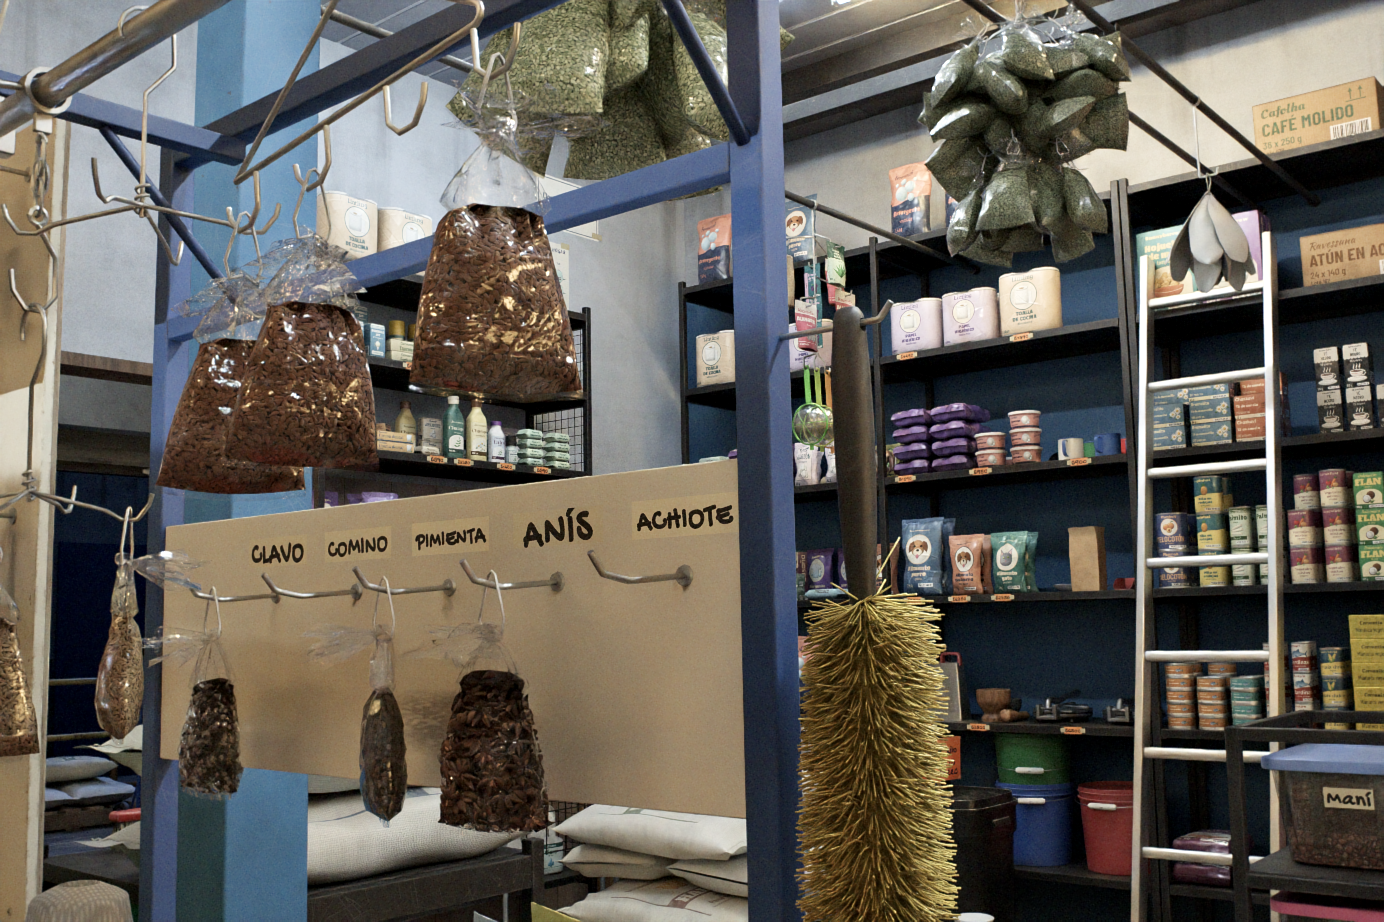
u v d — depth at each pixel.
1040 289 4.500
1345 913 2.339
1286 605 4.262
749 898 0.747
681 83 1.554
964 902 3.972
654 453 5.777
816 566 5.339
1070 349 4.776
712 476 0.796
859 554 0.727
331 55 4.647
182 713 1.166
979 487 4.985
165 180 1.255
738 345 0.785
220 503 1.377
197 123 1.474
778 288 0.786
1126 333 4.257
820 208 4.269
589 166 1.723
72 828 8.248
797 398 5.595
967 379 5.081
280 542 1.086
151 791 1.180
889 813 0.696
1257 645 4.310
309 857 1.671
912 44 4.644
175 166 1.252
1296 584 3.859
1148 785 3.806
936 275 5.207
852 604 0.728
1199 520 4.083
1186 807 4.414
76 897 1.062
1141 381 4.098
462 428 4.520
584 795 0.843
